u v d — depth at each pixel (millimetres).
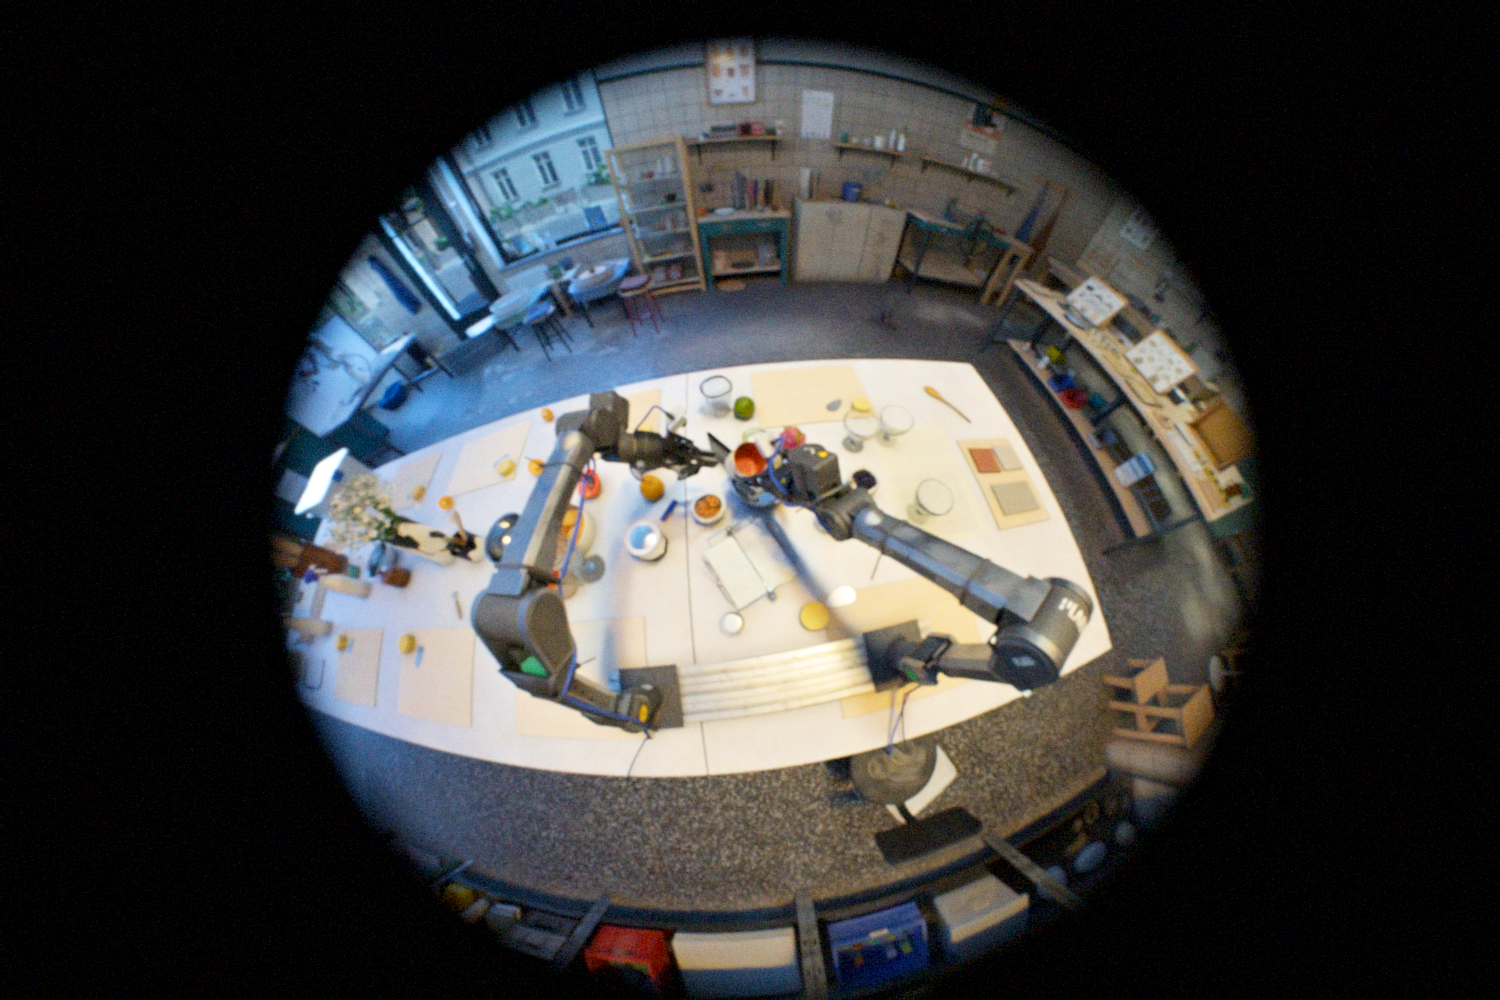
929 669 377
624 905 767
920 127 1387
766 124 1444
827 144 1627
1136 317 1697
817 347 2218
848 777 1067
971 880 680
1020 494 743
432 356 2050
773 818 996
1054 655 154
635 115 1203
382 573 563
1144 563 1413
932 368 990
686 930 634
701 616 634
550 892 747
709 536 711
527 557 236
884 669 538
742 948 579
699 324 2404
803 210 2026
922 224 2035
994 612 212
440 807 846
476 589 647
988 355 2304
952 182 1855
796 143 1619
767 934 623
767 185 1875
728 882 856
